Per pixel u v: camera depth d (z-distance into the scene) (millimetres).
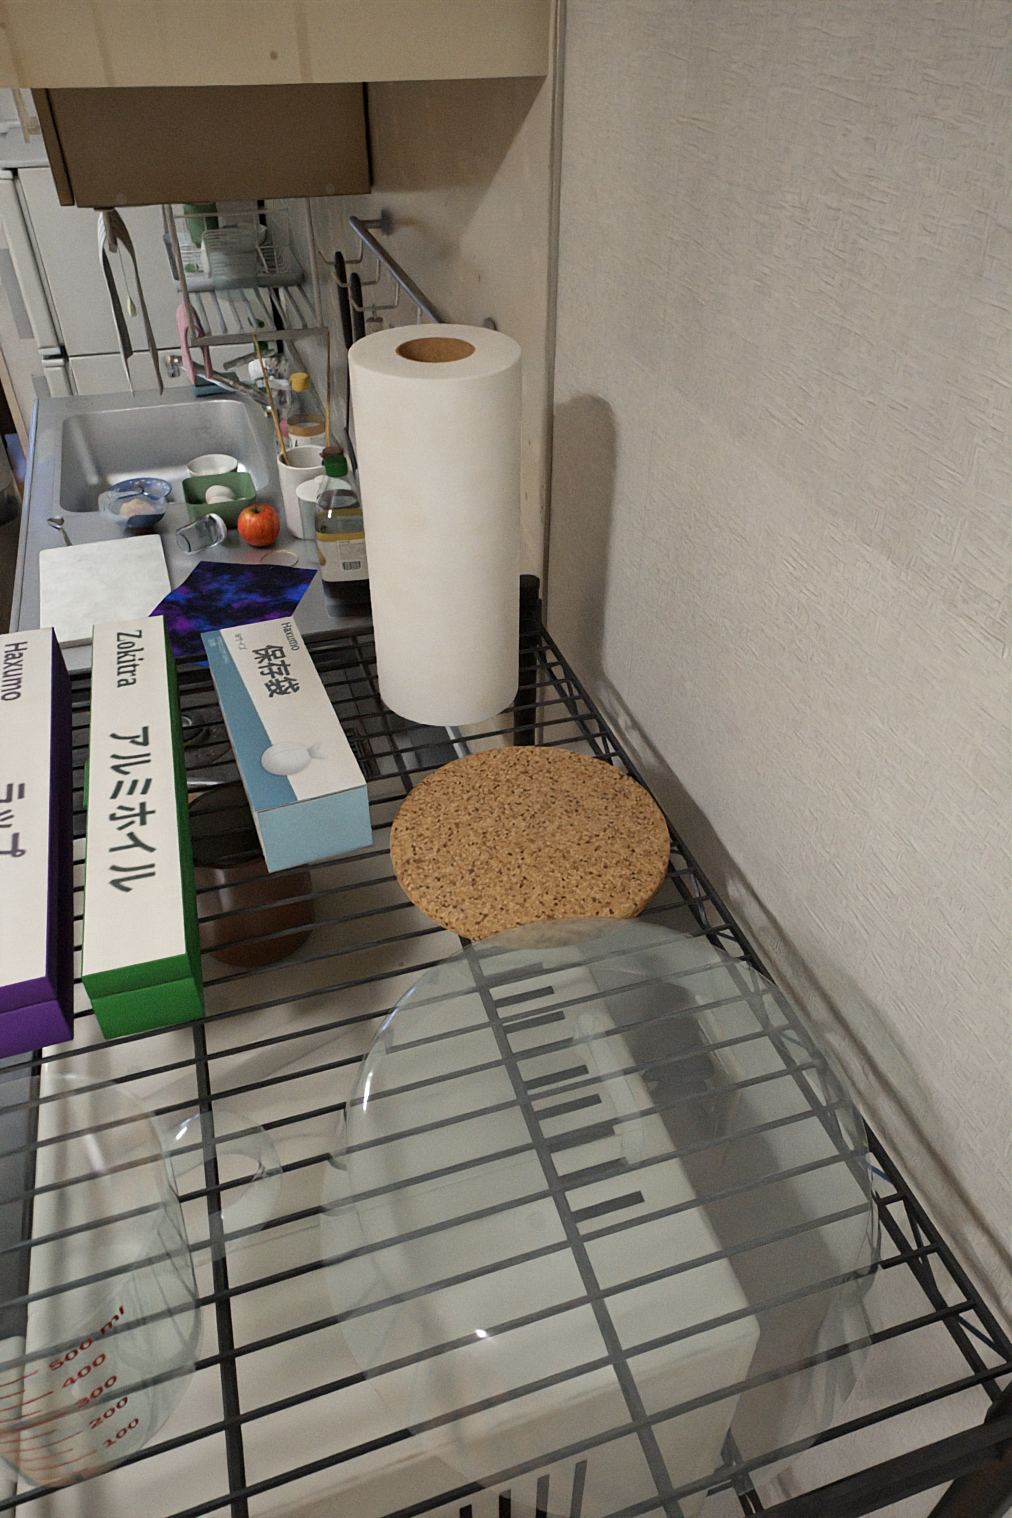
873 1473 357
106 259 1402
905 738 458
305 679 642
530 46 682
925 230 391
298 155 1227
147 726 605
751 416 533
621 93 607
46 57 613
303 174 1240
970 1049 457
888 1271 565
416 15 654
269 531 1810
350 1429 462
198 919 550
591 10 626
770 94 469
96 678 643
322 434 1892
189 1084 563
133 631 686
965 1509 423
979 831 423
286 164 1229
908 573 436
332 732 600
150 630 687
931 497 414
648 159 590
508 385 562
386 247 1270
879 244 417
